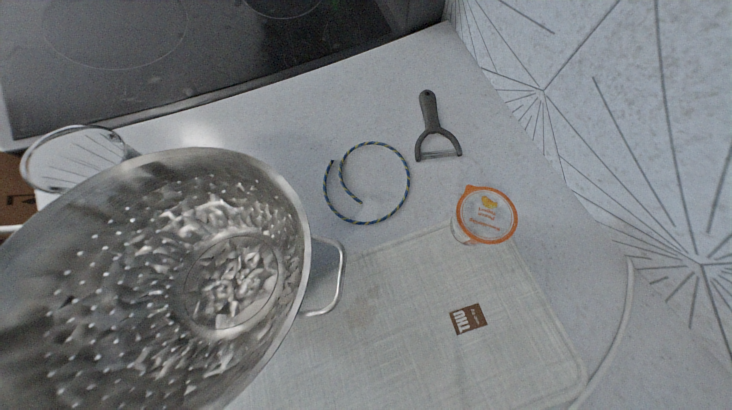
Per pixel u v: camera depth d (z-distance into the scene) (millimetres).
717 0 233
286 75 480
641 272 370
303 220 266
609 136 330
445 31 508
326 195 402
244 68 481
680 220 306
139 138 436
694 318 343
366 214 397
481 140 436
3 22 496
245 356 290
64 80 466
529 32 371
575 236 387
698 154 272
